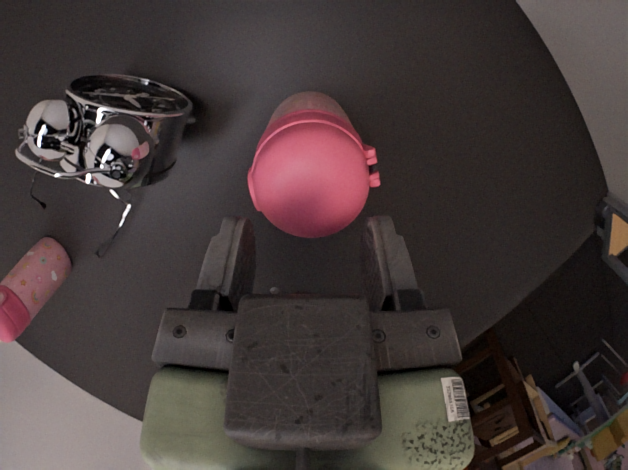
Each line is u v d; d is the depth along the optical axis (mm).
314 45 253
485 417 1230
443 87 273
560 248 381
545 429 1390
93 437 504
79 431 486
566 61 227
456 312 432
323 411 53
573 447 2586
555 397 2377
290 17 238
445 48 252
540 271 402
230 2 227
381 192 331
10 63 213
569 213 350
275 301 71
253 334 65
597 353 1950
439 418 68
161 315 420
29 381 464
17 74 224
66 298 407
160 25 231
